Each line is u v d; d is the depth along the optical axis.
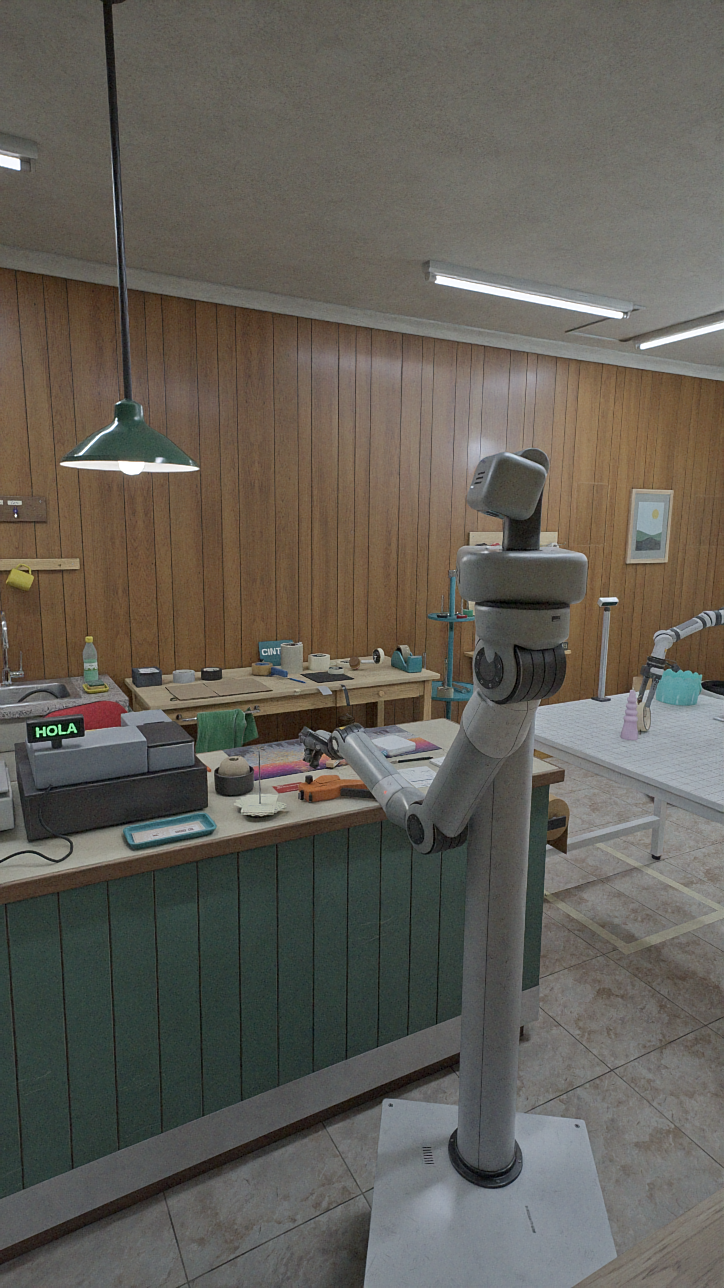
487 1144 1.478
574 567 1.083
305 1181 1.816
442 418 4.216
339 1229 1.698
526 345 4.389
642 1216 1.743
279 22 1.649
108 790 1.668
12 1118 1.541
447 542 4.370
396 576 4.234
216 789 1.901
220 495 3.660
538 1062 2.216
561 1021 2.396
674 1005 2.487
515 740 1.175
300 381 3.768
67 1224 1.681
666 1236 0.820
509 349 4.365
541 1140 1.586
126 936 1.596
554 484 4.700
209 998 1.719
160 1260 1.629
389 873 1.918
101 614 3.474
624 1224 1.723
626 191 2.454
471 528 4.439
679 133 2.097
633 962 2.721
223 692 3.273
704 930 2.943
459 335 4.155
